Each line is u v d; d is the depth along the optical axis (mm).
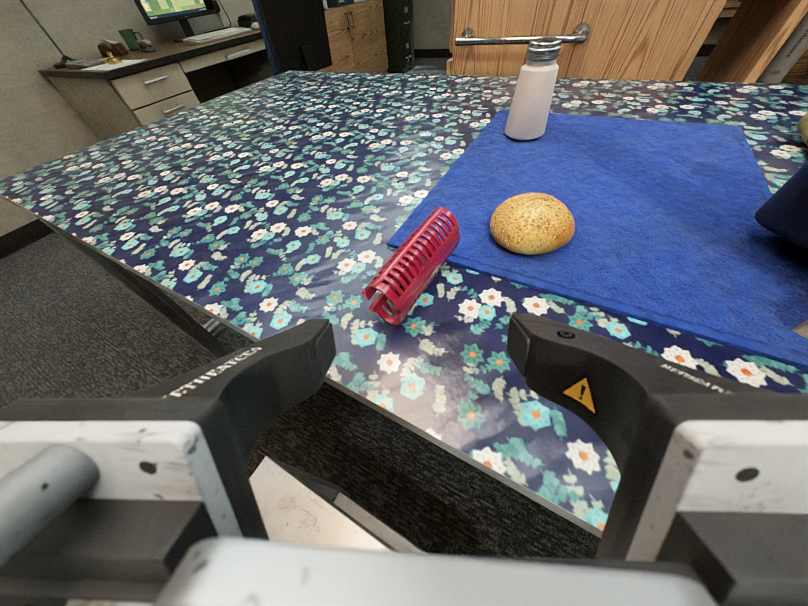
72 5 1648
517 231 240
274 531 365
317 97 672
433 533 706
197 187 414
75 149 1828
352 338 219
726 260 231
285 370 91
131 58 1567
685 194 293
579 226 275
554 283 231
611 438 74
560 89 554
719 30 2930
